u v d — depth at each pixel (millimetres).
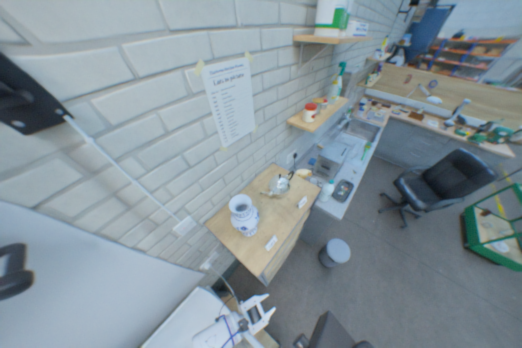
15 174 217
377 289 1495
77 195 302
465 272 1532
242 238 696
